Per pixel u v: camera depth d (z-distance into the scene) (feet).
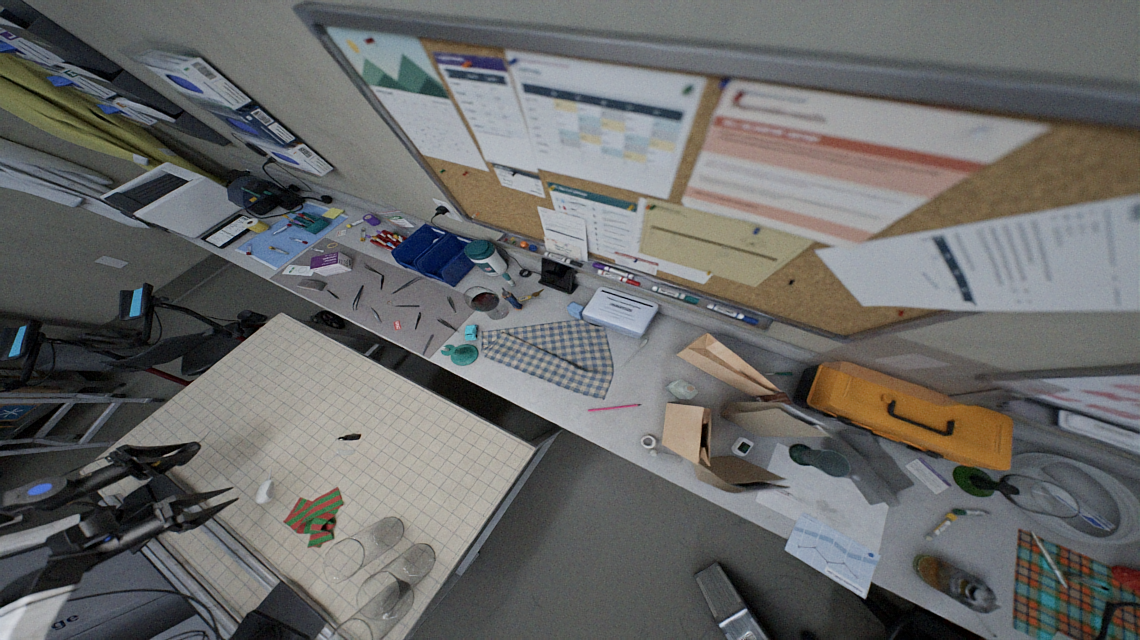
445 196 2.946
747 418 2.611
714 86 1.086
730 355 2.816
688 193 1.612
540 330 3.581
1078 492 2.483
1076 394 1.821
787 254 1.715
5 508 1.887
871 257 1.504
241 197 4.680
